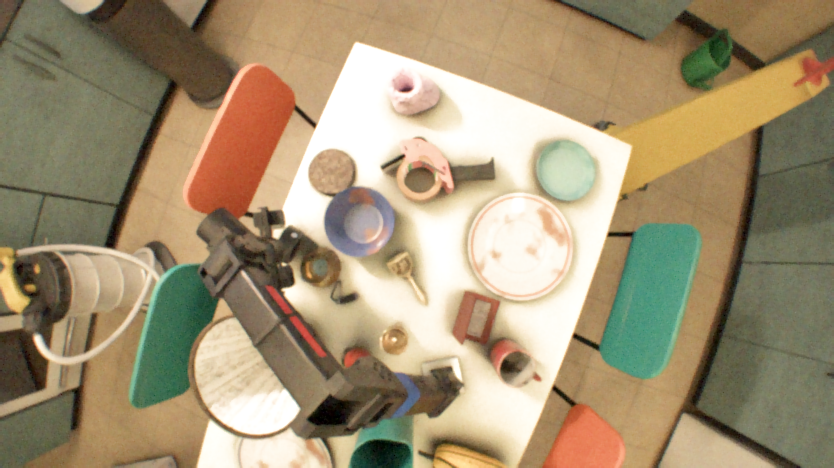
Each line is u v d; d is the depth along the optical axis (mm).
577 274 713
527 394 697
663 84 1510
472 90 739
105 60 1045
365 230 712
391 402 377
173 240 1477
